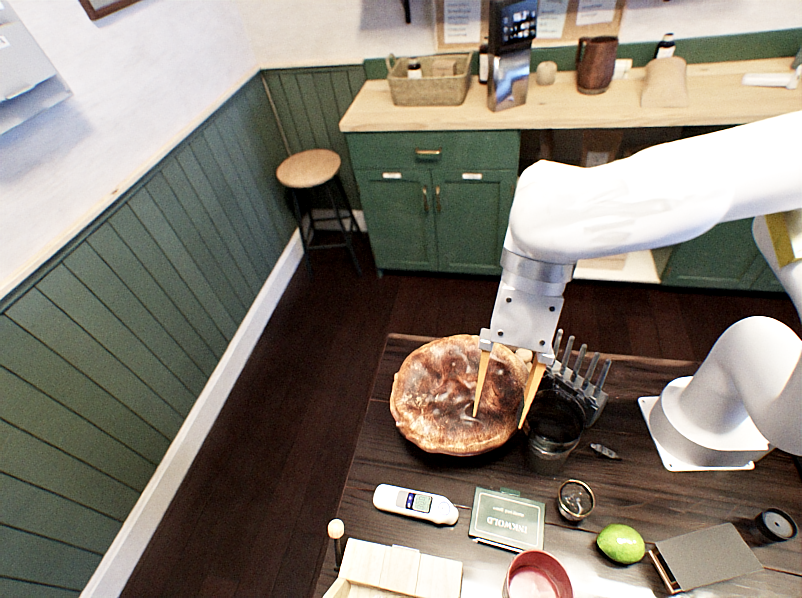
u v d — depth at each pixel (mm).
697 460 661
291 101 2138
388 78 1661
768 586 574
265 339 2173
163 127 1521
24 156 1104
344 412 1836
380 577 583
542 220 354
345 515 691
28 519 1172
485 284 2253
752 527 609
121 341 1402
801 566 584
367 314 2207
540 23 1675
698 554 561
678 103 1467
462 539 648
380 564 593
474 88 1780
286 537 1522
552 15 1648
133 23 1383
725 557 556
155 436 1572
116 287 1369
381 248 2182
